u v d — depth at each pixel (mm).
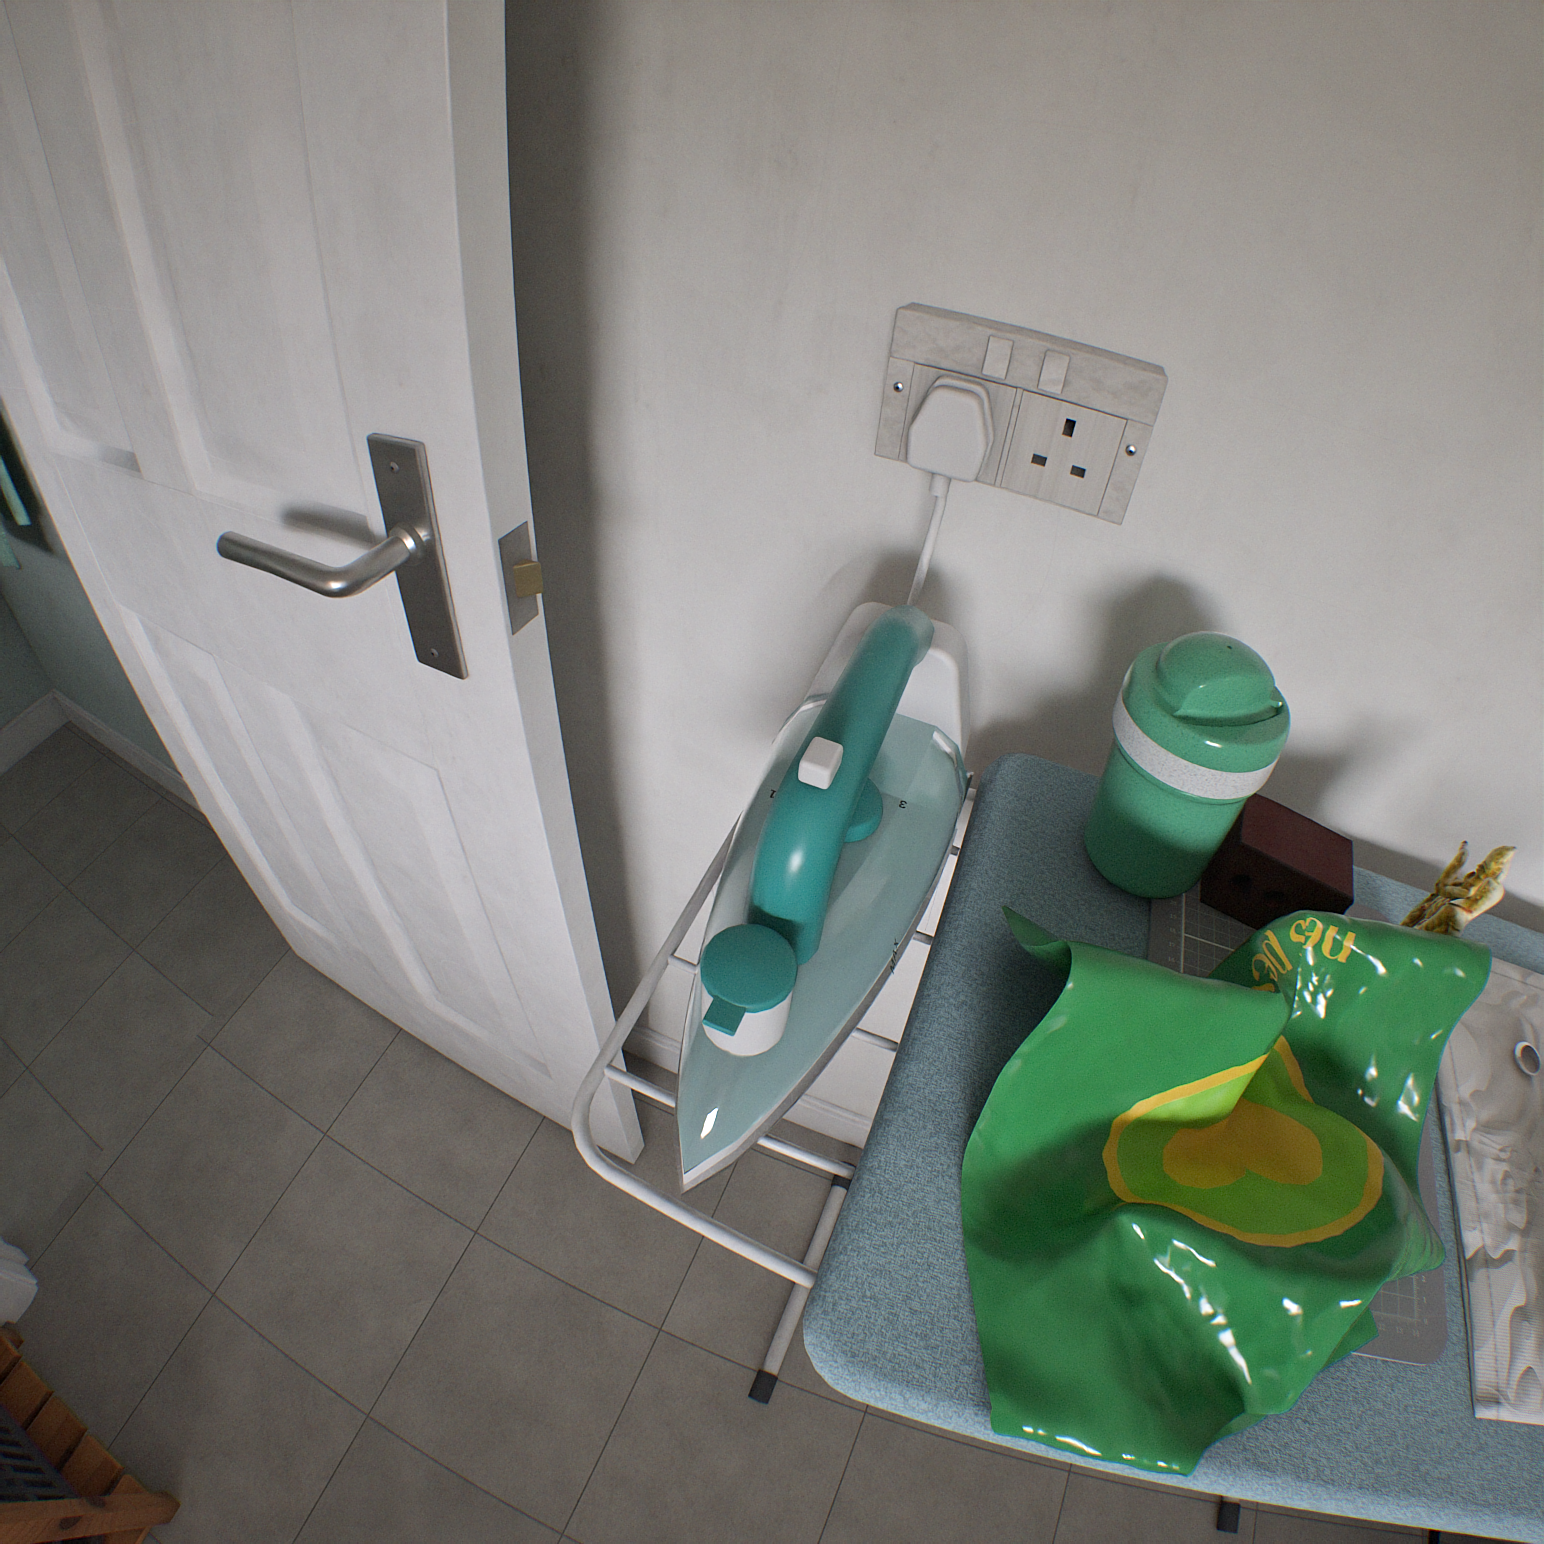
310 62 228
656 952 956
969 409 361
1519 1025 345
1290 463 361
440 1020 990
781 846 271
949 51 295
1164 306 339
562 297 454
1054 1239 255
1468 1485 182
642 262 422
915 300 387
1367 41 222
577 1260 940
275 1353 757
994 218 343
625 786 757
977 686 535
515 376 335
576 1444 756
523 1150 1048
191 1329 747
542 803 504
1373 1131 296
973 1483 755
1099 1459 198
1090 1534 699
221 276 326
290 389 360
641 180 388
